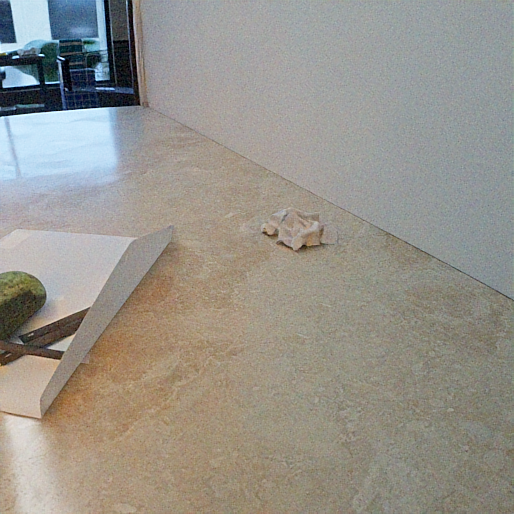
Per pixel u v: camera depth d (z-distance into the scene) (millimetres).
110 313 441
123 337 431
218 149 1074
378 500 283
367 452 319
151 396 364
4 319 396
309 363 404
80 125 1289
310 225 630
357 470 305
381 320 465
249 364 401
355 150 680
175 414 348
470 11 453
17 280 428
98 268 542
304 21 708
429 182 571
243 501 282
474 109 487
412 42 535
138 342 425
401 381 386
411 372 396
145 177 871
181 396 365
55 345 414
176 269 551
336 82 680
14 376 374
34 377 375
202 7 1017
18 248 586
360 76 631
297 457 315
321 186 781
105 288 401
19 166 924
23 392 359
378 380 386
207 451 318
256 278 536
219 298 495
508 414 349
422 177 579
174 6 1162
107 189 805
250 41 870
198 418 345
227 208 736
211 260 574
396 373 394
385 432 336
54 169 907
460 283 535
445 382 385
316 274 547
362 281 535
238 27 896
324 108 721
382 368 400
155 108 1521
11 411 339
